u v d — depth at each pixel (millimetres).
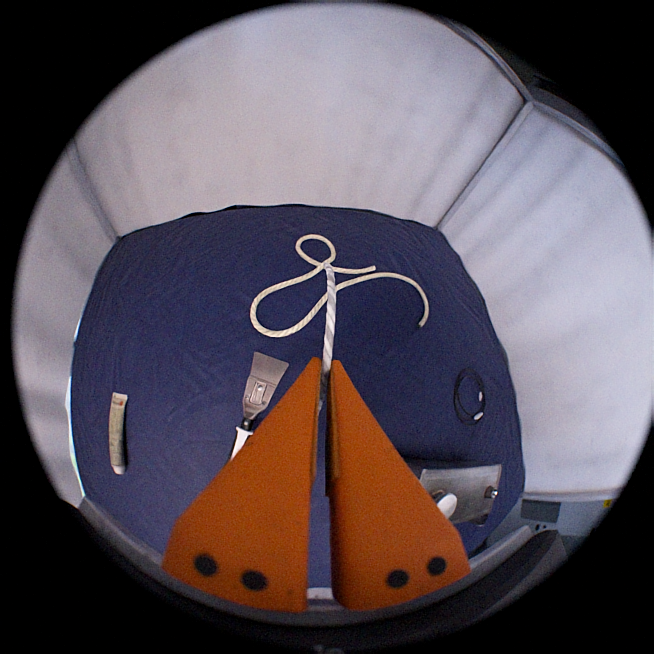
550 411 299
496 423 385
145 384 225
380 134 342
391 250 547
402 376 376
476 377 426
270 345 335
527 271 400
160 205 325
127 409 186
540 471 263
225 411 264
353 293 433
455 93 157
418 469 203
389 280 484
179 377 258
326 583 126
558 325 307
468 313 531
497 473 207
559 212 210
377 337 400
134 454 153
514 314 461
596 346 161
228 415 262
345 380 76
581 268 193
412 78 150
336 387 71
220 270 371
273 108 219
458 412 366
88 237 162
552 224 253
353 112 268
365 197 573
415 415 345
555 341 319
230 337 319
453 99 180
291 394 61
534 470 290
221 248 396
